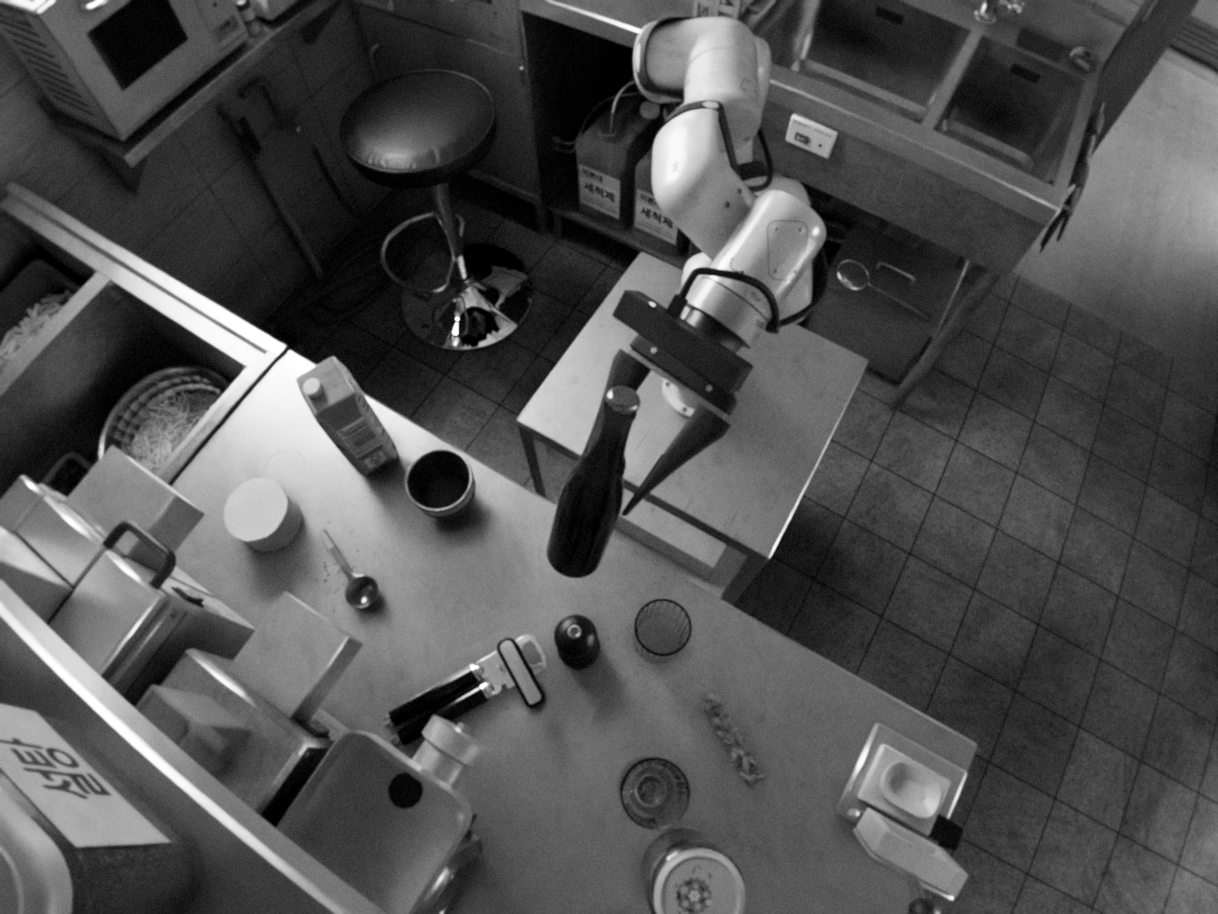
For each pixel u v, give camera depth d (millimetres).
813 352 1182
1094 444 1939
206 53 1187
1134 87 1521
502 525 925
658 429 1118
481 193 2290
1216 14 2563
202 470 951
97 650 609
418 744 812
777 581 1768
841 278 1747
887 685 1663
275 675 666
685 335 556
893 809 764
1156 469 1909
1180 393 2020
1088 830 1515
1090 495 1873
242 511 874
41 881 147
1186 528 1833
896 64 1572
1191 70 2759
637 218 1935
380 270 2156
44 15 894
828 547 1805
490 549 911
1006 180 1202
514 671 816
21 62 1095
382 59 1859
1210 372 2056
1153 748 1589
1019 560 1794
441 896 616
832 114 1285
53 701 269
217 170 1645
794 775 802
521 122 1798
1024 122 1508
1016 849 1503
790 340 1191
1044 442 1939
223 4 1174
